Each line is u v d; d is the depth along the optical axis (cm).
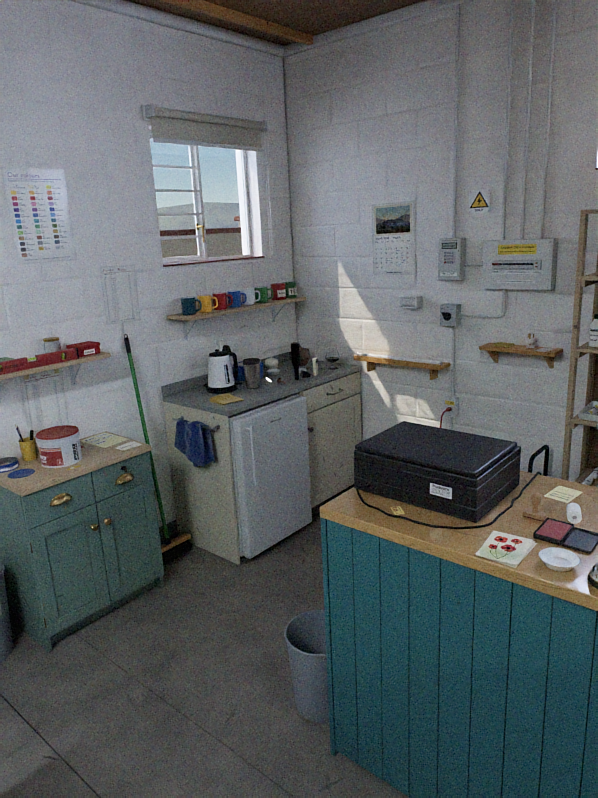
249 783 200.4
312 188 390.6
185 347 353.9
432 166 334.0
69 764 211.4
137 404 333.4
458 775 173.7
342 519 179.4
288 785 199.0
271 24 332.7
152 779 203.8
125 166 308.0
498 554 152.3
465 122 316.7
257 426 320.2
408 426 206.1
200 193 358.6
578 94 279.4
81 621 285.4
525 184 302.2
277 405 333.1
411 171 343.0
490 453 178.3
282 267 407.6
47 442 266.7
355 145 362.7
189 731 222.8
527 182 303.3
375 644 183.4
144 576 303.0
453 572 158.3
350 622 188.3
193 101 334.1
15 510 256.5
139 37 304.2
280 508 344.2
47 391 292.4
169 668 256.0
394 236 358.9
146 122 313.7
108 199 303.4
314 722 223.9
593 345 271.4
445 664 167.3
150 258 327.0
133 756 213.2
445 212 335.3
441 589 162.2
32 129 270.5
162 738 220.3
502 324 329.0
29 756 215.5
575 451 319.1
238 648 266.2
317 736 217.7
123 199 309.9
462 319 343.7
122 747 217.3
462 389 353.8
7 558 276.8
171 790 199.3
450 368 355.6
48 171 278.1
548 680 147.3
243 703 234.8
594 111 277.1
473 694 163.3
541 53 285.6
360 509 181.5
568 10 274.6
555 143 290.6
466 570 155.5
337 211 382.3
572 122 284.2
